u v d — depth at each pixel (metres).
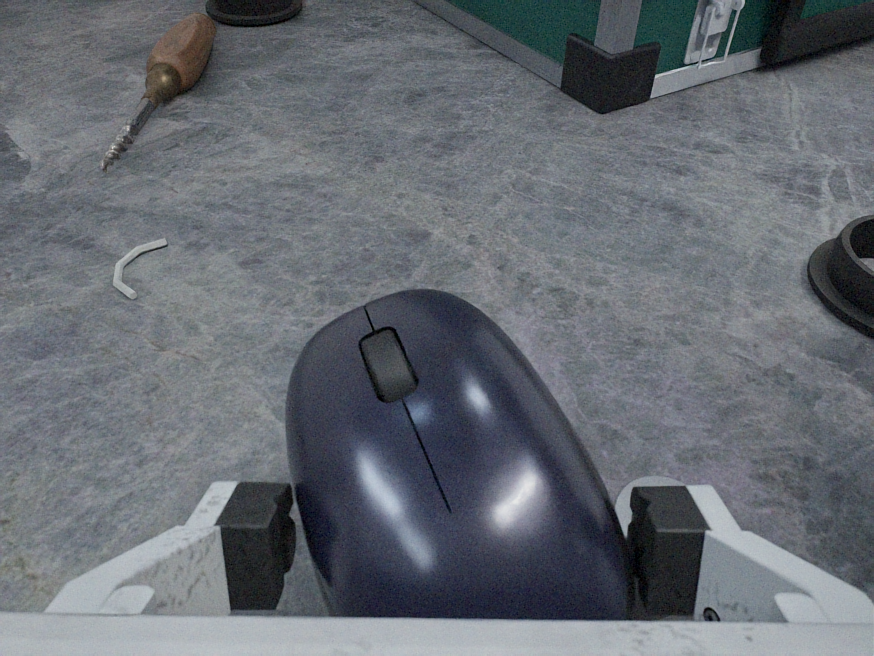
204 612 0.117
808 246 0.307
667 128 0.388
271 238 0.305
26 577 0.188
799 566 0.105
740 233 0.314
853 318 0.264
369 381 0.133
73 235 0.304
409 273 0.288
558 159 0.360
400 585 0.112
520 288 0.282
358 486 0.120
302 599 0.185
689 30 0.400
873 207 0.332
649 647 0.079
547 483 0.118
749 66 0.446
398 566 0.113
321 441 0.129
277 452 0.220
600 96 0.391
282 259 0.294
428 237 0.307
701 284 0.286
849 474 0.218
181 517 0.203
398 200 0.329
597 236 0.310
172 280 0.282
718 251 0.303
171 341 0.256
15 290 0.276
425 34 0.486
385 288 0.281
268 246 0.300
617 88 0.390
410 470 0.119
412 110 0.398
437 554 0.113
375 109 0.399
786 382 0.246
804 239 0.311
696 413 0.235
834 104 0.415
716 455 0.222
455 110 0.399
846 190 0.343
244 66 0.440
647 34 0.384
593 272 0.291
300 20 0.502
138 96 0.407
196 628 0.083
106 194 0.329
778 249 0.305
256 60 0.448
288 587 0.187
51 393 0.237
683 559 0.118
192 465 0.216
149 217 0.315
